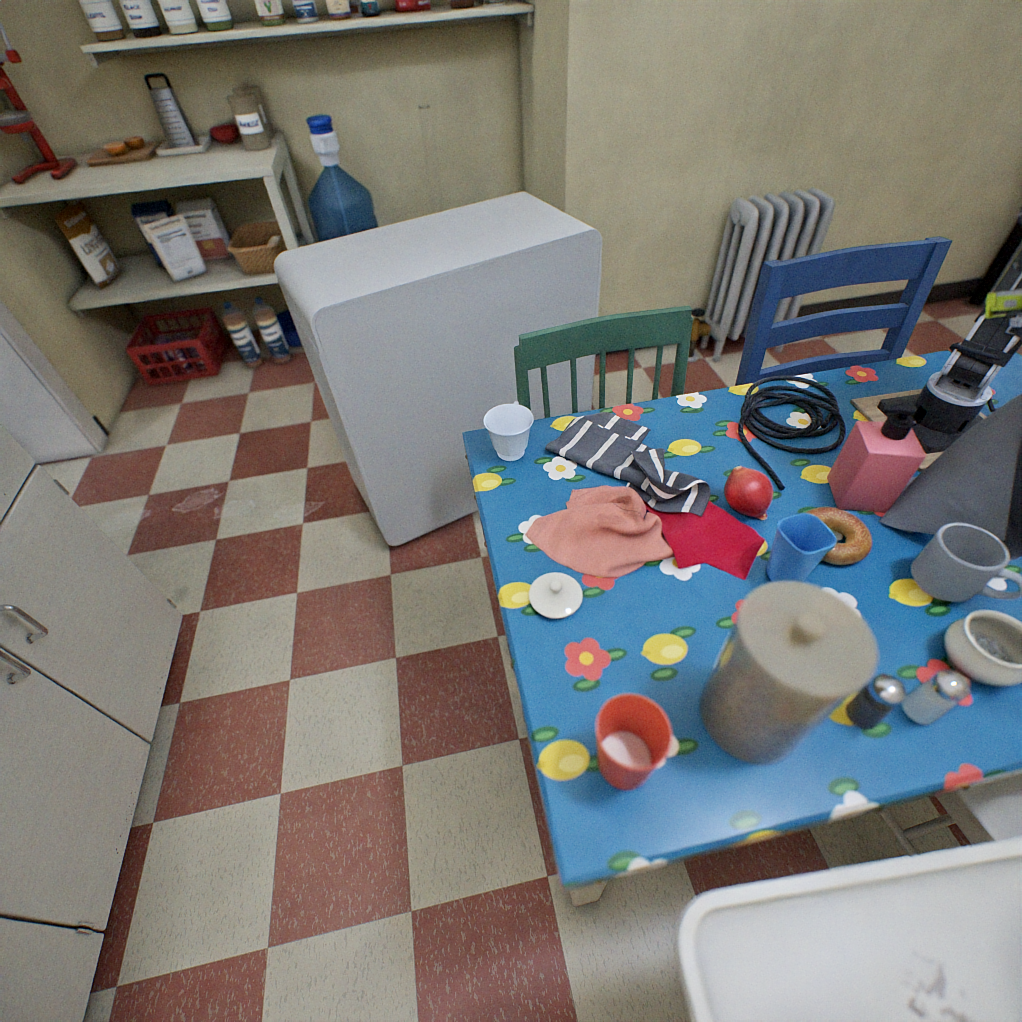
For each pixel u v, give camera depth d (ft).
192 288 7.601
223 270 7.923
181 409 8.139
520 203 5.239
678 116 6.373
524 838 4.118
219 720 4.861
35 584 3.529
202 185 8.014
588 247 4.833
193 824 4.298
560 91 6.215
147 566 6.111
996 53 6.573
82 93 7.045
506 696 4.878
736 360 8.276
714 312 7.938
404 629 5.396
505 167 8.646
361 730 4.736
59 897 3.276
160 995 3.608
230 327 8.282
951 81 6.699
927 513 2.634
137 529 6.507
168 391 8.485
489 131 8.251
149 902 3.962
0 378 6.522
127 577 4.489
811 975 1.660
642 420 3.495
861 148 7.065
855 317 4.000
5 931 2.903
